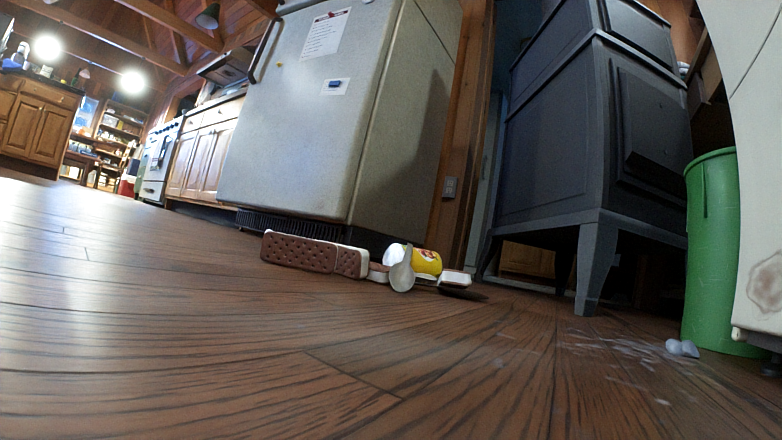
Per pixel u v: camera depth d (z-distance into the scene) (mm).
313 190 1039
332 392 104
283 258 453
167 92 5110
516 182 1044
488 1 1736
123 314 106
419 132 1366
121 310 109
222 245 545
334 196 996
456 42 1616
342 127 1030
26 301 66
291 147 1123
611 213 550
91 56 3656
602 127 572
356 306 280
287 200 1086
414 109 1301
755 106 147
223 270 295
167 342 100
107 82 4695
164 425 54
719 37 187
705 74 587
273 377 103
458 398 118
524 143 1021
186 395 72
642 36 600
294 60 1224
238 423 68
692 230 326
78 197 726
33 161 1519
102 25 4075
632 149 535
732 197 241
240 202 1212
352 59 1071
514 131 1134
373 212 1147
